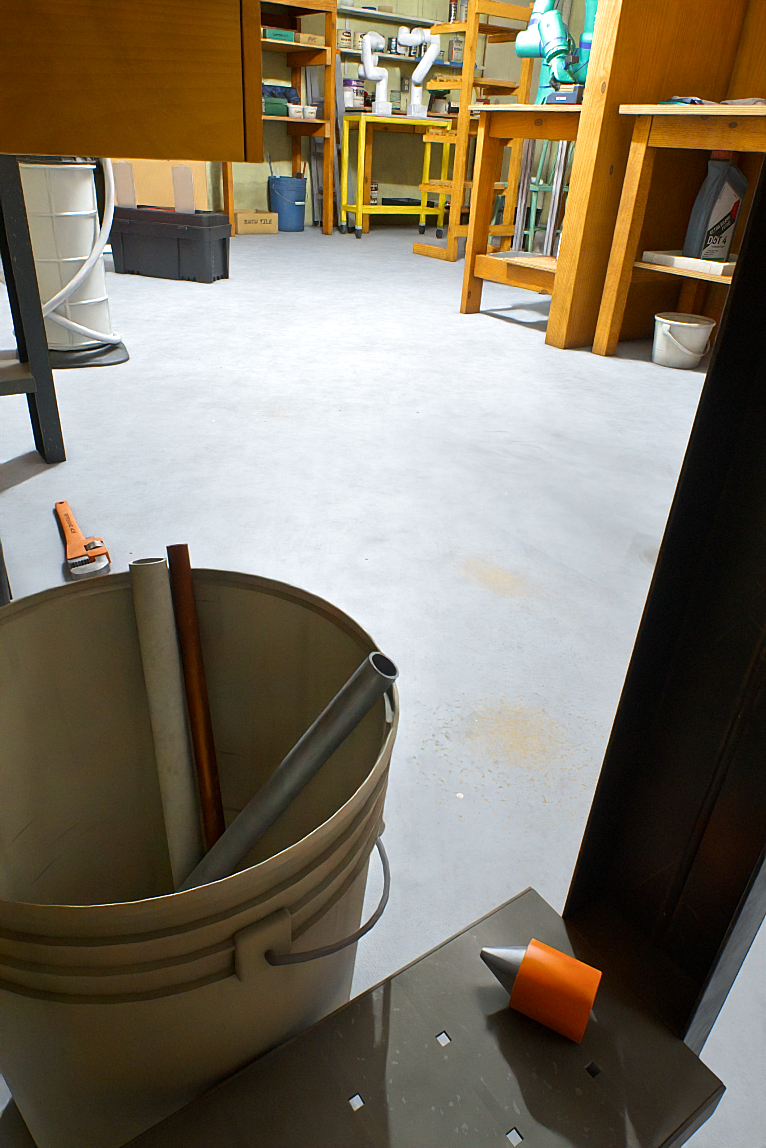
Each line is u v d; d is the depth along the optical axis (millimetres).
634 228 2622
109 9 608
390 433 1968
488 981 483
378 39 5299
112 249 3804
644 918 514
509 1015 465
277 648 590
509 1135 585
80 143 637
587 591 1313
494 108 2931
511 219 4991
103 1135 450
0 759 543
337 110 5568
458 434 1988
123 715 616
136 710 620
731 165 2481
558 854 820
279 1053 438
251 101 699
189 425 1942
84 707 593
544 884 786
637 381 2543
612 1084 433
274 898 365
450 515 1553
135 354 2515
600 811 478
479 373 2529
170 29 638
